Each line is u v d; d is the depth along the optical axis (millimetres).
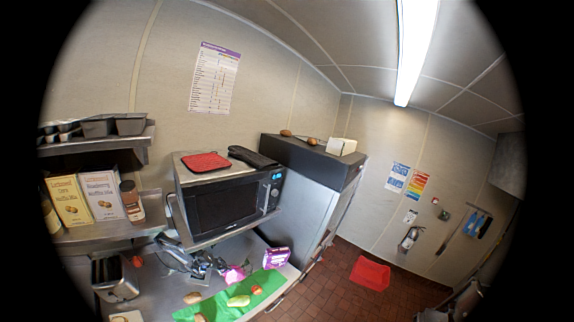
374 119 1707
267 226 1117
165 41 388
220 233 545
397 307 750
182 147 679
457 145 878
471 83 274
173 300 363
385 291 1075
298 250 899
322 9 451
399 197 1507
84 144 141
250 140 1048
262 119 1066
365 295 1094
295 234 908
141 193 521
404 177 1458
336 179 690
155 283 397
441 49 285
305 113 1464
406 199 1431
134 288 254
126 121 269
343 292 1197
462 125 791
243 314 441
